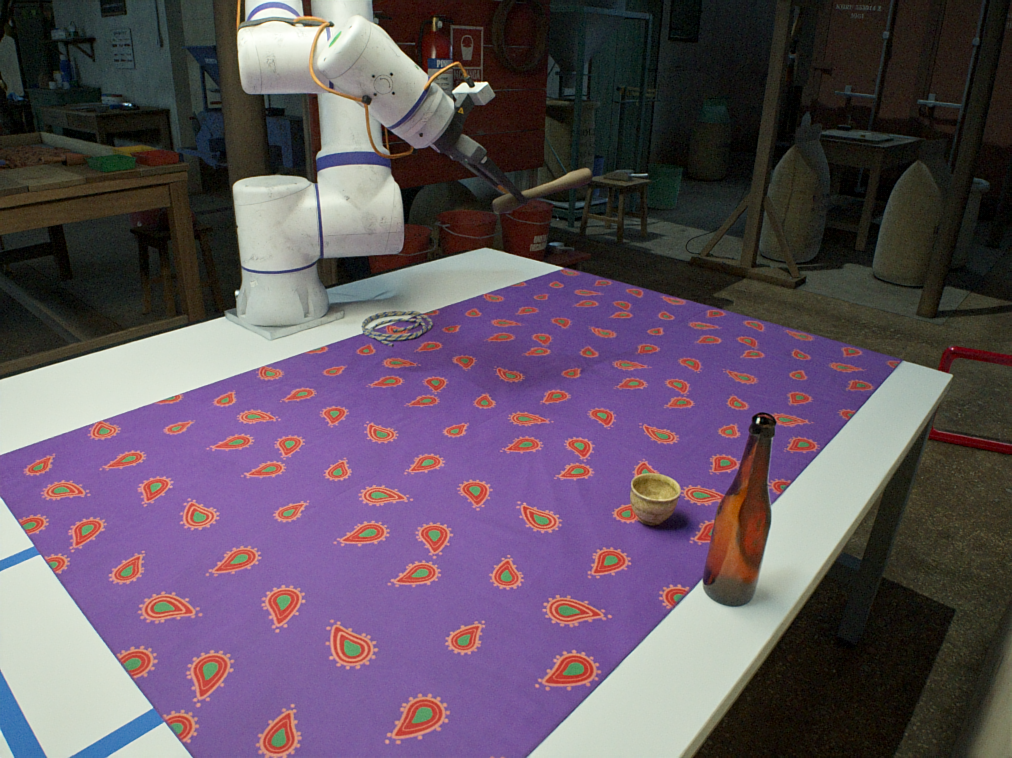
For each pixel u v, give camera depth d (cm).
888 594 184.9
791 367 140.0
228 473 100.4
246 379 128.5
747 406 124.0
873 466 106.7
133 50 638.0
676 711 65.8
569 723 64.4
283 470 101.6
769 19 925.6
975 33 620.7
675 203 635.3
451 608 77.6
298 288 148.5
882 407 125.2
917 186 416.6
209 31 786.9
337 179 144.9
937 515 218.3
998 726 86.6
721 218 607.6
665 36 755.7
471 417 117.8
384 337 146.6
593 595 80.1
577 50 501.8
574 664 70.8
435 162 312.5
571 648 72.8
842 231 582.5
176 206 274.7
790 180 459.5
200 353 138.9
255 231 141.5
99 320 352.3
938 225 424.0
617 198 628.4
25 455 102.5
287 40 104.6
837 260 495.9
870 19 677.4
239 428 112.2
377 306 165.9
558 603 78.8
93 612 74.4
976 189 454.8
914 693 154.5
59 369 130.5
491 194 392.8
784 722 148.1
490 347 145.0
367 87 99.4
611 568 84.4
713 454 108.9
